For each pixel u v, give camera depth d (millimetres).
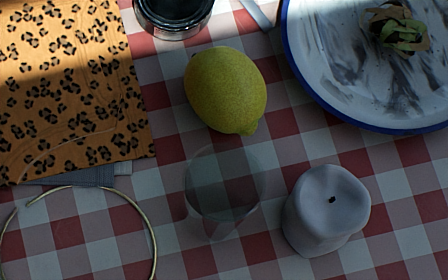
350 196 853
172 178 935
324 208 853
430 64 959
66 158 933
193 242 915
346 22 974
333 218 849
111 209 927
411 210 919
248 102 889
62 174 933
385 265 904
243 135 913
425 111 930
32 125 940
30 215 927
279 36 976
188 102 957
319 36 969
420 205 921
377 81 955
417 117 926
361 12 977
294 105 953
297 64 944
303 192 851
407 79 955
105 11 980
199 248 913
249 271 906
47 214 927
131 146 941
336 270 904
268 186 930
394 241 911
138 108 954
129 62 968
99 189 933
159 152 943
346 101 934
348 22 974
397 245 910
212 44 975
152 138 947
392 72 957
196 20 950
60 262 913
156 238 917
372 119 926
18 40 968
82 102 947
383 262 905
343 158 936
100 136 939
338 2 981
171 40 971
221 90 887
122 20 985
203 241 915
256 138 944
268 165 936
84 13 974
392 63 960
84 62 962
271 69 965
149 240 917
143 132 947
